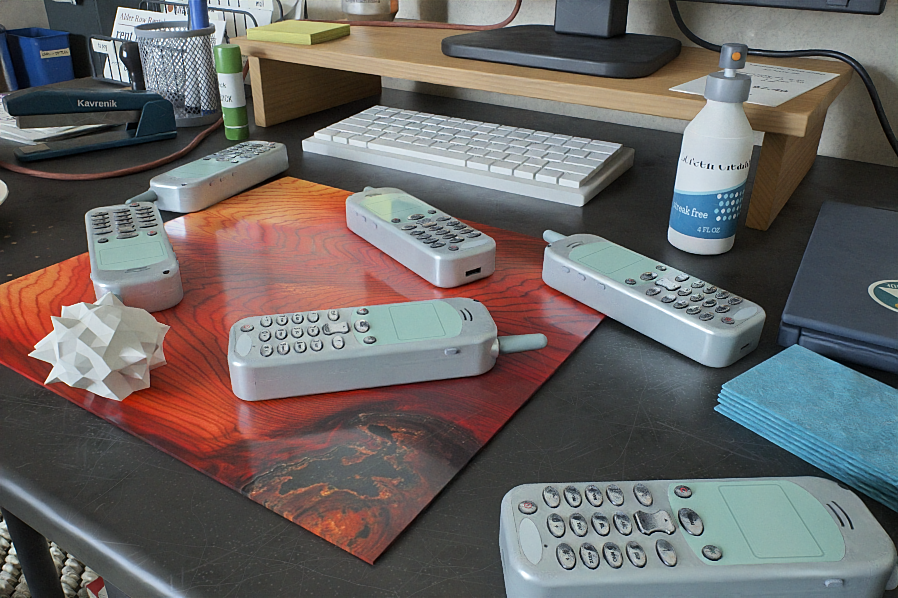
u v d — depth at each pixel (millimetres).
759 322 393
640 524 258
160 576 269
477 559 275
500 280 474
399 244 486
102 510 296
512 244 525
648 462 324
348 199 536
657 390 372
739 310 399
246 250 512
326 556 276
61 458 323
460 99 927
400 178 657
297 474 311
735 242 538
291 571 269
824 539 254
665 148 746
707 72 625
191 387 367
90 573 1195
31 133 750
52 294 452
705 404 362
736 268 499
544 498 270
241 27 961
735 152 480
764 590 245
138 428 338
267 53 743
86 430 340
